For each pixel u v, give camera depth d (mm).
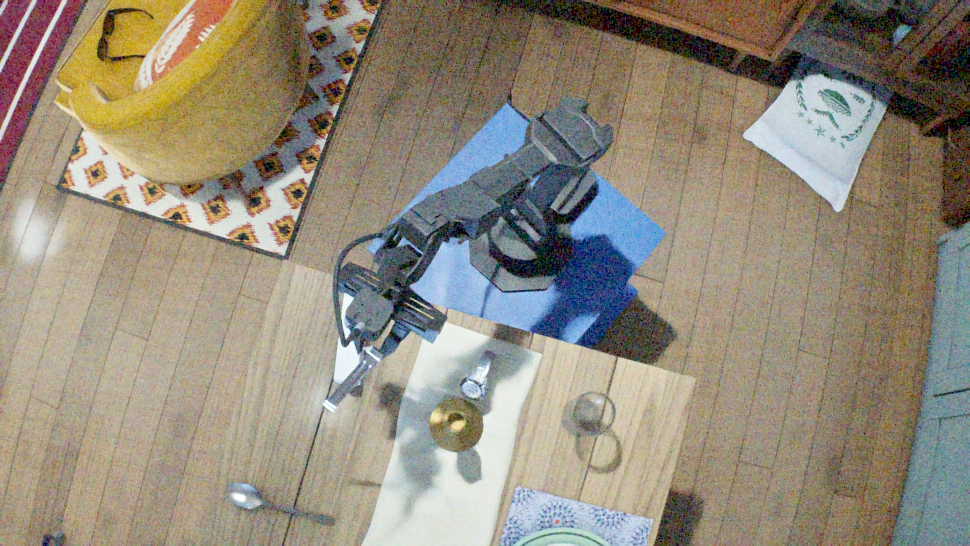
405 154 2185
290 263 1339
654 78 2259
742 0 1879
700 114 2230
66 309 2058
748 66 2279
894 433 1984
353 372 947
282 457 1254
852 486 1946
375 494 1240
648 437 1268
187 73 1413
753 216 2150
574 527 1225
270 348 1301
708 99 2244
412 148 2190
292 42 1687
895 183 2187
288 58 1688
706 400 2014
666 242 2126
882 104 2200
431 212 921
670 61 2278
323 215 2137
